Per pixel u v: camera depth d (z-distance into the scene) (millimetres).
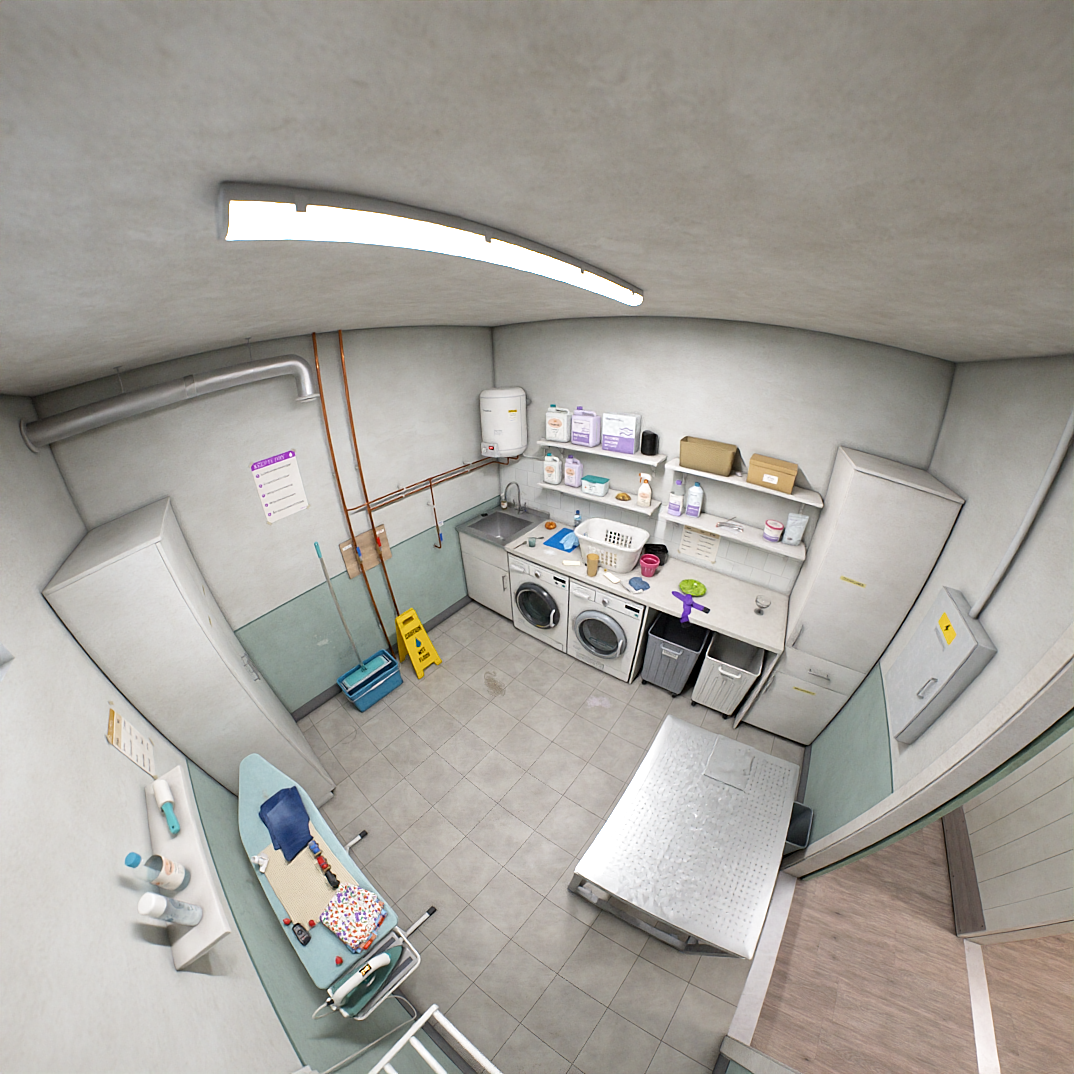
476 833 1625
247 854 843
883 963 585
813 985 630
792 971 718
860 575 1337
